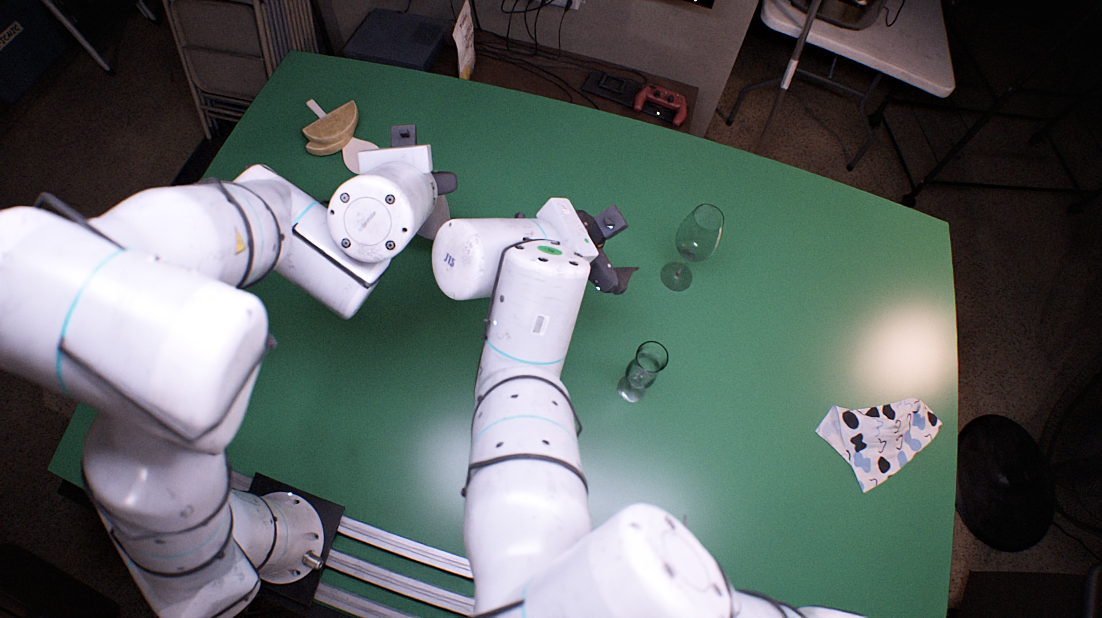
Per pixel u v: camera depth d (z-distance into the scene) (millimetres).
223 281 407
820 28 1696
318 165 1250
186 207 370
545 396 543
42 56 2280
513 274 616
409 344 1085
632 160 1287
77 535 1607
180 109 2386
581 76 1772
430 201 718
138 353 257
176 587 436
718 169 1290
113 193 2181
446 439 1015
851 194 1286
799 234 1228
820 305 1157
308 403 1028
